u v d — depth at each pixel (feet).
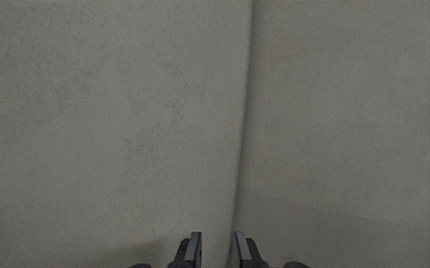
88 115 0.363
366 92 1.047
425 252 0.885
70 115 0.322
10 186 0.202
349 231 1.301
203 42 0.749
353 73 1.061
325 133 1.255
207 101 0.884
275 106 1.388
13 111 0.204
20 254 0.194
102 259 0.423
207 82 0.850
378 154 1.086
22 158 0.229
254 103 1.462
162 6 0.490
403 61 0.852
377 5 0.832
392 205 1.076
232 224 1.873
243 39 1.191
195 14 0.652
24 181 0.232
